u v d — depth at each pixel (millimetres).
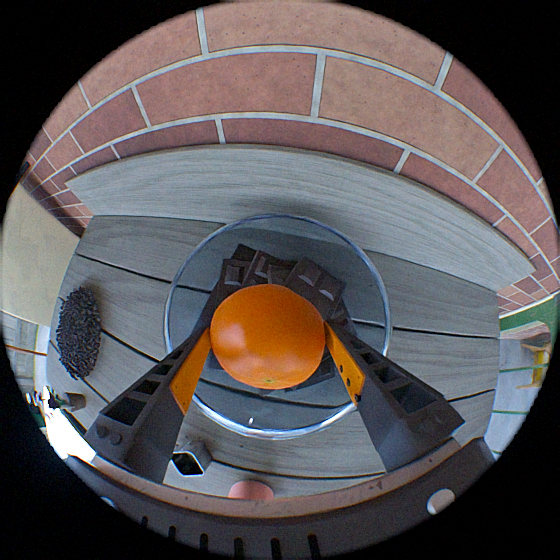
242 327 75
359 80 101
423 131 124
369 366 57
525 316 321
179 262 306
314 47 77
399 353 252
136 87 103
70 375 193
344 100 128
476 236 186
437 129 112
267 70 109
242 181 234
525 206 98
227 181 237
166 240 323
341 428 212
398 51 52
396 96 102
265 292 86
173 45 62
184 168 218
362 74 93
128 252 315
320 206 252
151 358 254
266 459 193
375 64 77
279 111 157
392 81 88
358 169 178
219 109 158
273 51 86
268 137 194
